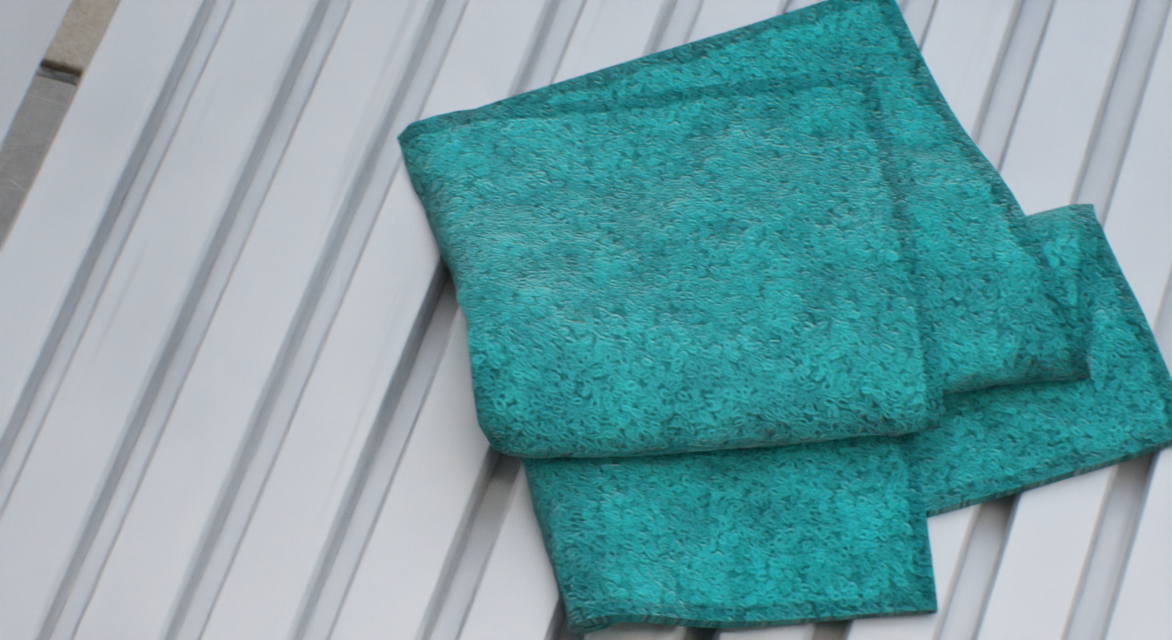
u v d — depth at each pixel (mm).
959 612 882
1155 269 914
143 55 950
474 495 887
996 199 902
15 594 875
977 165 913
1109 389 892
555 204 907
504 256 886
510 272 881
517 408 858
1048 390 892
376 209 940
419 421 896
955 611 882
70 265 919
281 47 950
